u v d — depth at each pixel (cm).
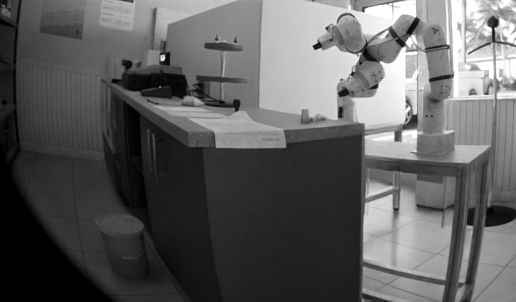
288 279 80.8
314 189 95.9
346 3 410.3
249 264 74.1
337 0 423.7
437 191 244.3
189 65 262.7
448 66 117.5
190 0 395.6
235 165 80.2
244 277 71.6
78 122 267.0
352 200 105.4
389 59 126.7
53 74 256.1
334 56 225.7
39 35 250.1
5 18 171.8
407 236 194.1
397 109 262.8
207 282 71.2
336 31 125.5
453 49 310.5
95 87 291.9
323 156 100.7
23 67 228.4
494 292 108.0
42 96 240.3
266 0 195.7
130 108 174.8
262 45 189.2
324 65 218.6
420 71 333.8
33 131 220.9
